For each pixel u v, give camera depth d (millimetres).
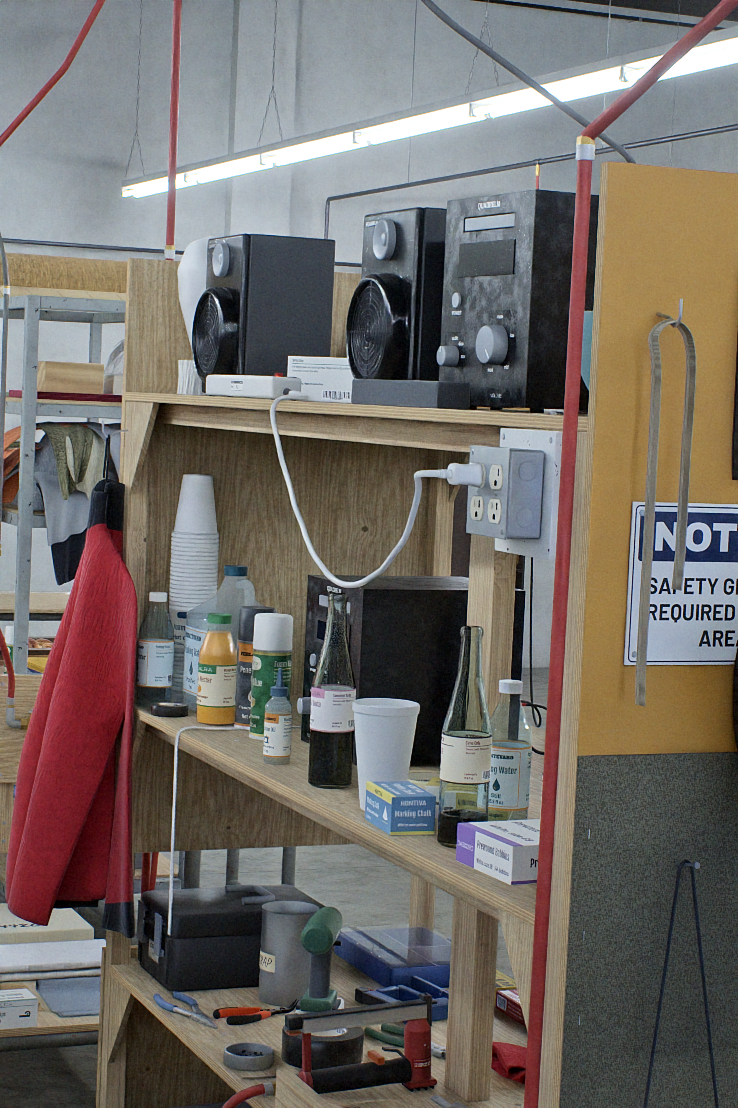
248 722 3732
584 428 2402
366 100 14539
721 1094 2511
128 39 13887
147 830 4119
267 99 14148
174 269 4052
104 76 13847
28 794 4055
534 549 2488
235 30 14093
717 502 2446
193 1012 3752
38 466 7183
